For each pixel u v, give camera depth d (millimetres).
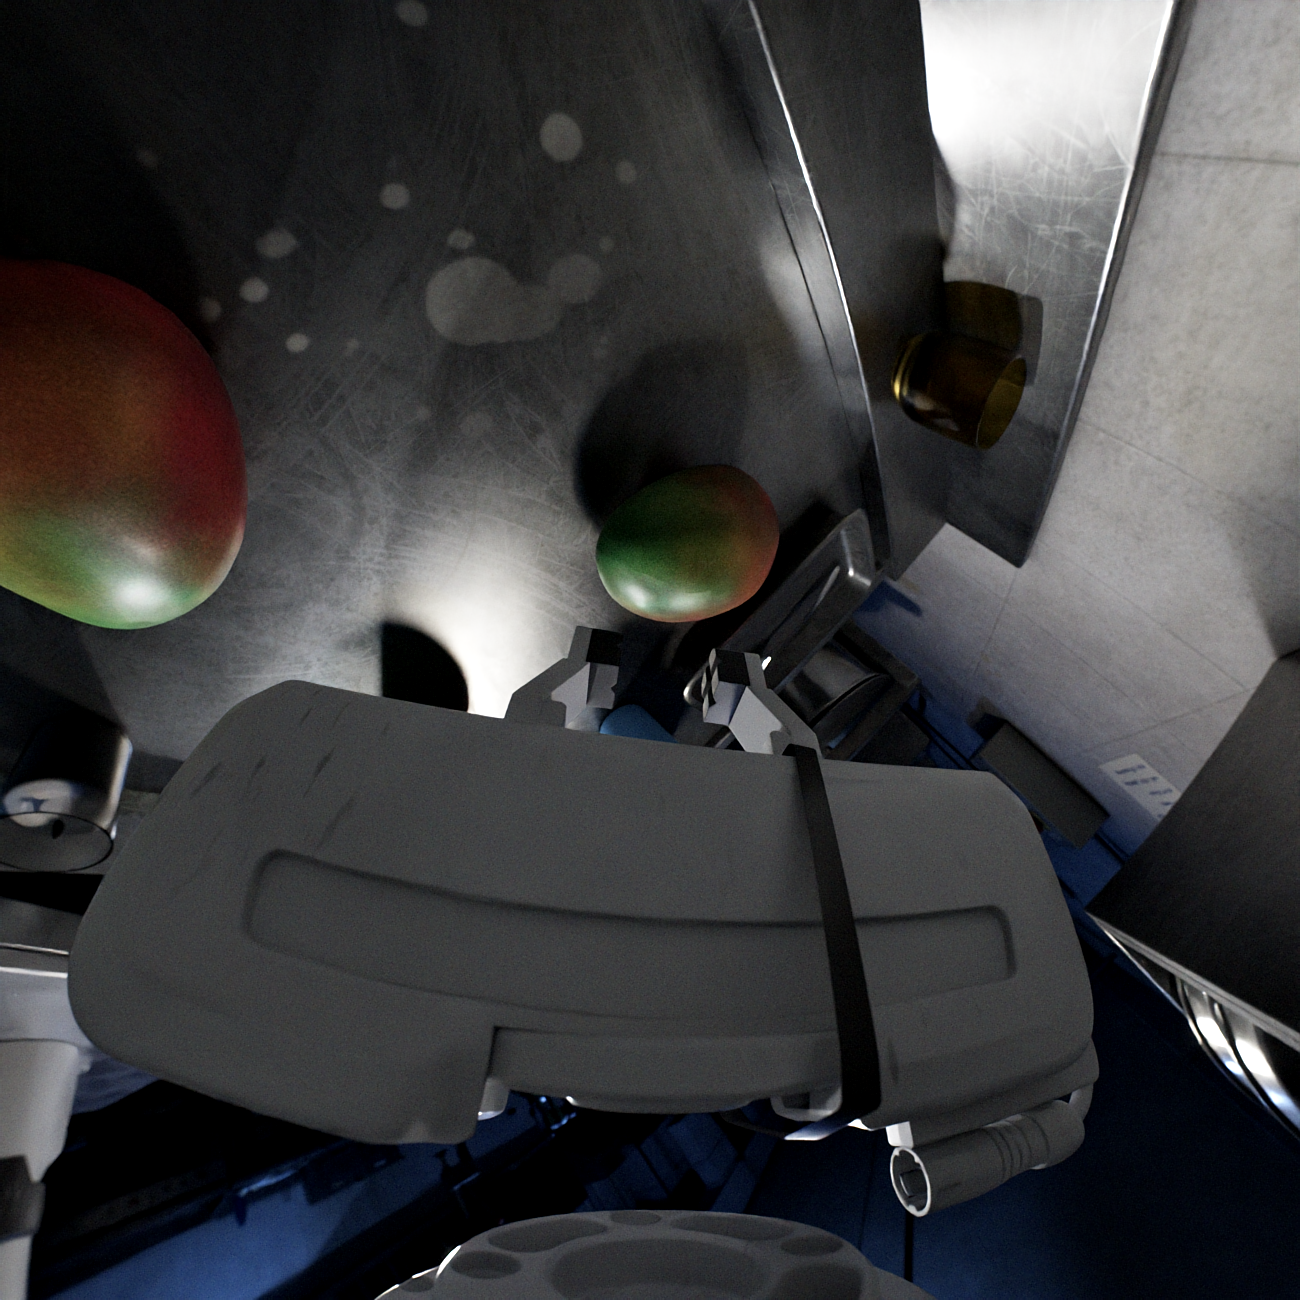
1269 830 146
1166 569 294
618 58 108
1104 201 132
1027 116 125
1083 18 82
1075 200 142
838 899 64
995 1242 1250
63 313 50
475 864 65
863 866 78
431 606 243
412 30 77
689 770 88
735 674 128
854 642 938
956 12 105
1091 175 127
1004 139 142
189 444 86
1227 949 124
